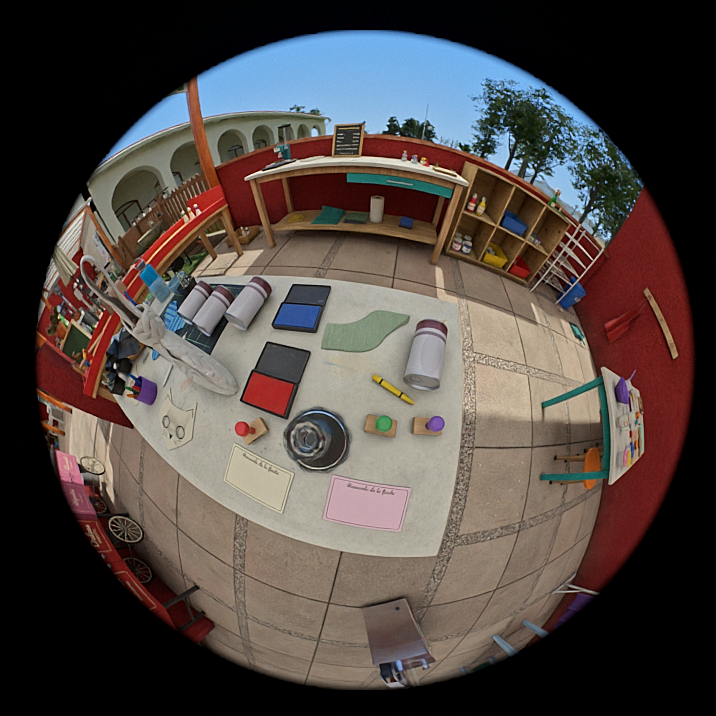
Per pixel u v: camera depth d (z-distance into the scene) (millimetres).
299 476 277
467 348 1054
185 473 239
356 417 328
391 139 788
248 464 273
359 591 446
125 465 476
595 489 501
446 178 709
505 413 882
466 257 1396
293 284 453
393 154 923
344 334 396
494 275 1425
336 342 387
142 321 131
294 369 358
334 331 398
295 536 223
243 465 271
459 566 497
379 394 347
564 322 1283
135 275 591
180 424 284
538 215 749
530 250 1235
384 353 384
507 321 1179
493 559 481
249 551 501
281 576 453
